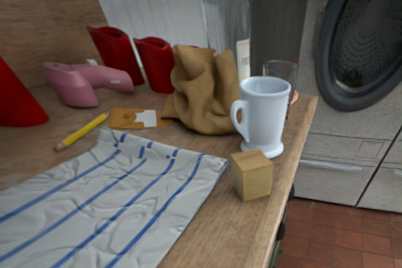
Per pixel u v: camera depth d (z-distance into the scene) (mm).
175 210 285
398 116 1234
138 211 281
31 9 498
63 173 319
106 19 624
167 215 278
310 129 1377
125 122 444
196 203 298
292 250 1454
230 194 321
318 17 1040
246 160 285
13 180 315
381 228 1606
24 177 321
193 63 395
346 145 1396
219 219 285
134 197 299
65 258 231
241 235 268
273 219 288
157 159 357
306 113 520
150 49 506
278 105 332
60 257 232
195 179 331
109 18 652
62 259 230
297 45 1736
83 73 462
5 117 390
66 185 305
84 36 580
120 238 251
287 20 1669
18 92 388
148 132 433
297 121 493
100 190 304
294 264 1377
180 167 348
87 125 416
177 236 258
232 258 244
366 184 1553
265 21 1702
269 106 328
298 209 1734
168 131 441
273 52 1797
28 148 366
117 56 534
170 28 861
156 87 554
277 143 386
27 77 496
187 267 234
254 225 280
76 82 447
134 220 270
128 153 364
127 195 301
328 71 1139
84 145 386
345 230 1588
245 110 339
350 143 1382
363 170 1483
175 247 252
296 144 426
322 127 1352
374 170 1467
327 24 1035
